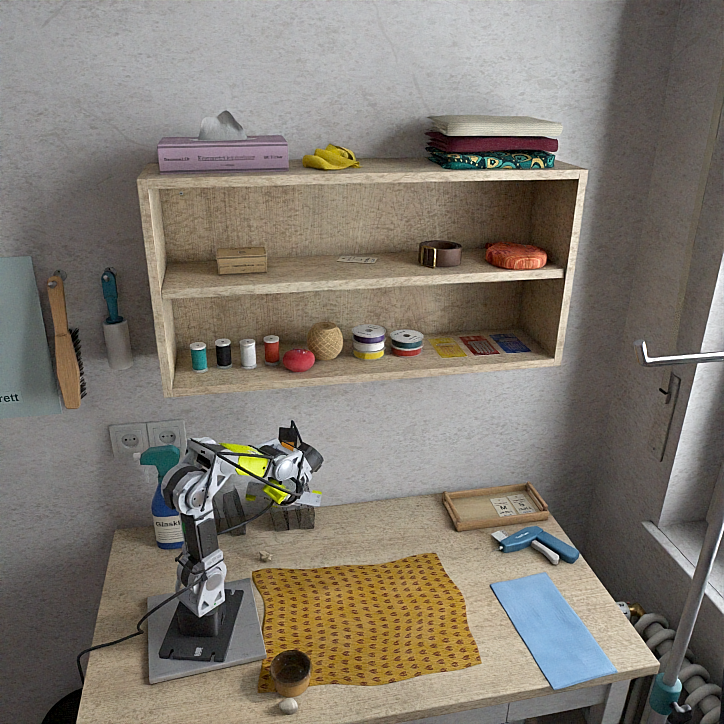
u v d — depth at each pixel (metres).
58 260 1.337
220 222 1.362
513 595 1.414
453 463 1.746
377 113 1.345
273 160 1.191
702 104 1.338
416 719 1.171
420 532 1.608
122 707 1.156
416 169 1.239
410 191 1.415
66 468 1.529
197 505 1.158
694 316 1.416
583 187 1.286
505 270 1.342
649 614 1.504
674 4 1.372
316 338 1.389
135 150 1.282
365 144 1.366
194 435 1.560
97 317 1.400
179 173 1.167
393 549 1.550
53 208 1.294
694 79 1.354
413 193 1.418
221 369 1.371
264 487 1.326
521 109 1.400
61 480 1.539
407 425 1.668
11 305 1.338
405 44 1.301
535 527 1.588
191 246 1.370
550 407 1.735
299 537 1.586
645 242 1.567
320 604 1.389
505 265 1.348
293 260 1.393
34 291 1.336
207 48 1.234
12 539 1.576
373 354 1.419
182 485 1.143
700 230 1.376
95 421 1.496
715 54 1.288
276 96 1.294
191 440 1.199
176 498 1.141
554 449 1.795
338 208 1.399
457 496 1.718
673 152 1.440
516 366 1.424
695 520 1.617
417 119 1.366
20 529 1.570
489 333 1.567
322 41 1.269
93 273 1.361
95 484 1.561
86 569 1.653
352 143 1.360
